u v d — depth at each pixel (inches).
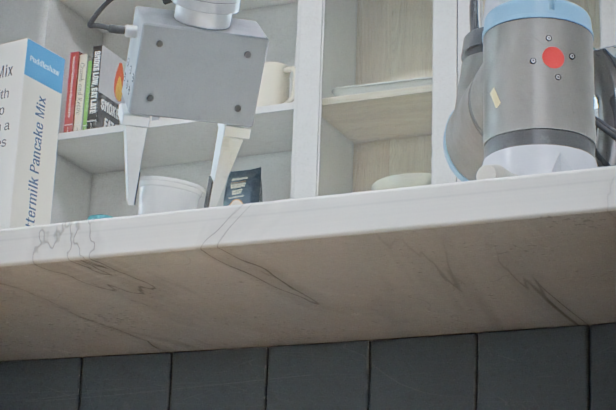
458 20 152.41
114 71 174.69
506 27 50.49
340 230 43.40
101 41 184.80
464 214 42.03
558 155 48.68
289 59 173.94
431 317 51.79
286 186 169.59
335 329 53.85
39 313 53.39
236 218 44.85
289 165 170.17
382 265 46.06
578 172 41.03
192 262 46.51
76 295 50.81
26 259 47.45
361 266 46.24
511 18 50.42
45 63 56.76
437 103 150.82
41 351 59.20
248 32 58.67
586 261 44.95
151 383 58.10
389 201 43.04
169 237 45.58
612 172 40.64
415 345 54.28
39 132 56.06
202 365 57.44
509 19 50.45
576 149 49.09
